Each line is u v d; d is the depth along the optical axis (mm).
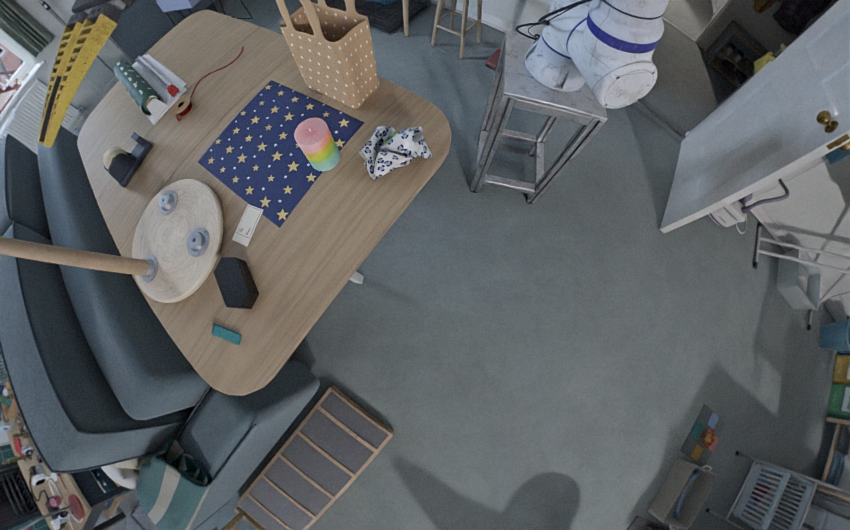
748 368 1037
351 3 453
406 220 1338
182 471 445
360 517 928
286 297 513
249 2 2013
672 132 1514
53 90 124
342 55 480
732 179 848
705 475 831
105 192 595
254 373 468
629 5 337
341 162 595
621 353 1133
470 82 1592
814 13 764
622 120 1526
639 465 949
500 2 1580
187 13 1763
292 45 519
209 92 682
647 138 1490
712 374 1056
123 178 581
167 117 664
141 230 531
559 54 641
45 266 431
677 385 1060
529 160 1429
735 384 1019
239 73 698
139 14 1395
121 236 552
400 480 991
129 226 560
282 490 909
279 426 812
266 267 530
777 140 627
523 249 1291
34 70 993
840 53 325
